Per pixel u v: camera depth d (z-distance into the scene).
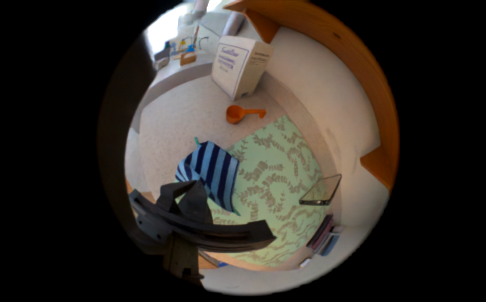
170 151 0.183
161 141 0.179
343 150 0.215
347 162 0.200
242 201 0.197
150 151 0.151
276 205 0.214
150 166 0.137
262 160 0.256
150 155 0.147
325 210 0.251
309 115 0.297
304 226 0.193
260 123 0.308
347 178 0.199
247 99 0.337
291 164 0.283
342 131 0.201
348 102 0.127
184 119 0.229
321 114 0.263
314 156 0.347
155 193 0.114
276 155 0.277
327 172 0.305
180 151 0.195
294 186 0.255
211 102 0.282
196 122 0.239
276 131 0.314
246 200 0.200
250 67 0.193
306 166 0.303
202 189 0.082
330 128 0.250
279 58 0.252
